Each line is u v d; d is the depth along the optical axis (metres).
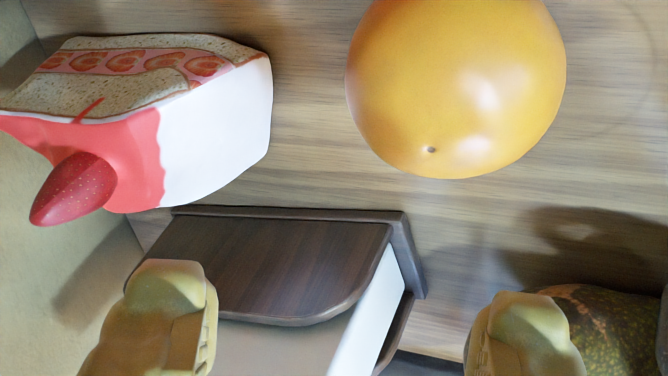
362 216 0.330
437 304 0.362
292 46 0.284
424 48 0.193
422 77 0.194
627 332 0.270
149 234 0.419
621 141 0.257
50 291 0.372
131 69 0.285
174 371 0.116
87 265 0.396
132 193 0.283
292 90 0.300
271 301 0.304
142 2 0.298
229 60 0.275
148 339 0.129
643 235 0.283
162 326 0.132
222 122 0.281
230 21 0.287
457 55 0.190
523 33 0.193
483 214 0.307
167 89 0.263
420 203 0.317
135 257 0.436
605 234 0.290
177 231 0.367
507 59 0.192
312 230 0.334
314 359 0.284
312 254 0.320
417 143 0.206
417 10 0.196
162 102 0.259
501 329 0.138
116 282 0.422
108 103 0.267
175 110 0.264
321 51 0.280
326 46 0.278
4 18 0.323
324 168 0.325
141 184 0.277
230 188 0.361
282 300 0.302
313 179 0.333
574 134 0.263
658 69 0.234
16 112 0.280
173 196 0.297
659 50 0.229
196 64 0.275
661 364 0.223
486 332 0.142
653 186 0.265
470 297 0.349
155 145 0.266
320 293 0.299
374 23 0.205
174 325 0.132
